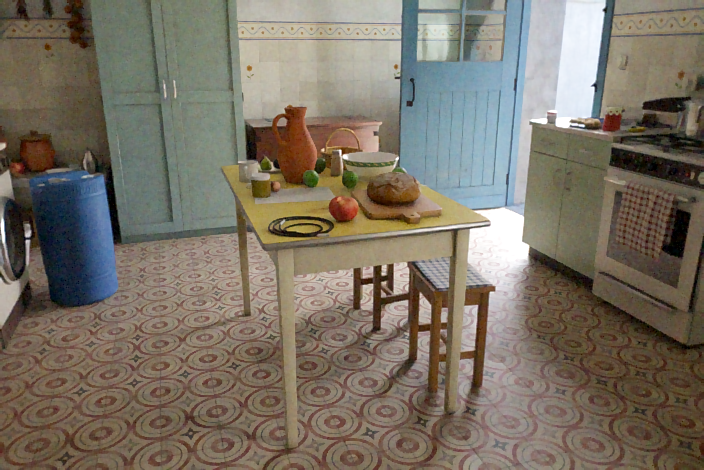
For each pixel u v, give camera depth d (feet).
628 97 11.155
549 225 11.028
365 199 6.513
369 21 14.582
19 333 8.798
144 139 12.285
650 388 7.352
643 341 8.537
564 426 6.610
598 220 9.737
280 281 5.587
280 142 7.382
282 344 5.816
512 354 8.177
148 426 6.617
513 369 7.794
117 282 10.314
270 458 6.096
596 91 11.904
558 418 6.754
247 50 13.832
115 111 11.940
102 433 6.497
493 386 7.399
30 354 8.189
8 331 8.418
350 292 10.278
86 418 6.762
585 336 8.688
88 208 9.369
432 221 5.922
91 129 13.248
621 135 9.173
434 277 7.085
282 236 5.449
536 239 11.471
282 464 6.008
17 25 12.189
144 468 5.952
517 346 8.397
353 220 5.959
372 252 5.871
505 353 8.204
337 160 8.014
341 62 14.652
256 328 8.951
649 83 10.642
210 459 6.082
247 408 6.948
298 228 5.693
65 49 12.605
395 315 9.383
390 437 6.425
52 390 7.320
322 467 5.964
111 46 11.560
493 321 9.172
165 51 11.945
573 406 6.982
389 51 14.972
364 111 15.238
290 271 5.589
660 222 7.985
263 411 6.890
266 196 6.869
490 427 6.593
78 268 9.500
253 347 8.376
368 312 9.491
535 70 15.056
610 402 7.059
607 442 6.340
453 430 6.543
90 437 6.430
